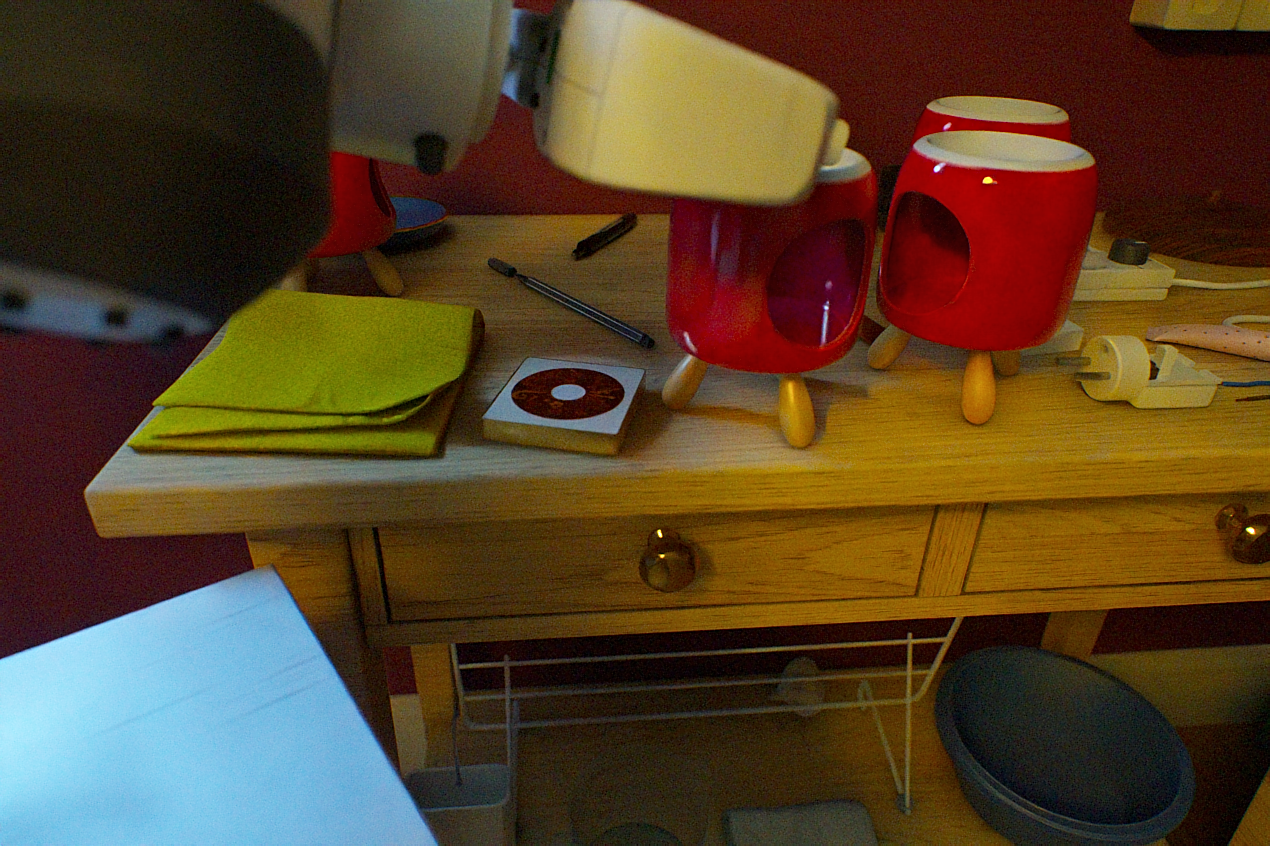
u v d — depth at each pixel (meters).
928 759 0.925
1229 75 0.787
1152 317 0.591
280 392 0.445
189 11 0.150
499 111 0.740
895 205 0.443
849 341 0.405
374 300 0.514
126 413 0.844
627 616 0.515
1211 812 1.103
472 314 0.507
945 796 0.884
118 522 0.387
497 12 0.280
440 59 0.266
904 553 0.512
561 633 0.516
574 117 0.272
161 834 0.273
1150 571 0.539
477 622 0.506
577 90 0.270
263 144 0.160
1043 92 0.778
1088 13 0.748
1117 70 0.775
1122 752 0.895
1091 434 0.442
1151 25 0.729
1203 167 0.829
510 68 0.355
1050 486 0.430
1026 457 0.422
